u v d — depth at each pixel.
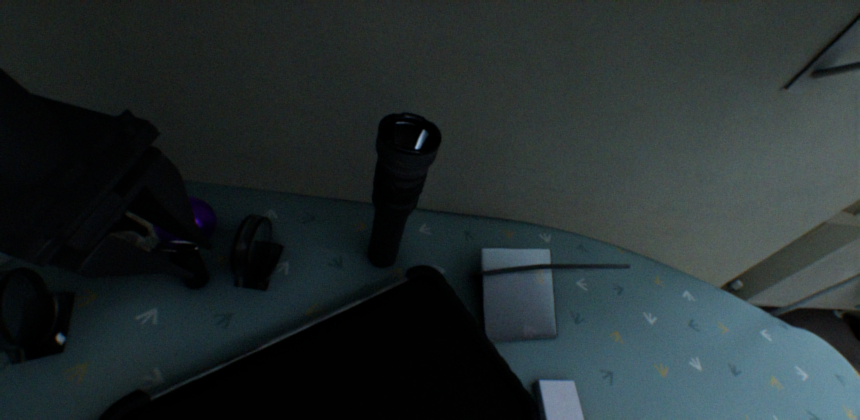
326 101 0.306
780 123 0.356
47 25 0.242
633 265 0.391
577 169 0.388
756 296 1.360
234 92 0.293
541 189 0.409
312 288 0.282
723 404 0.298
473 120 0.331
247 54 0.270
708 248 0.536
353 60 0.280
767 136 0.369
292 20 0.254
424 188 0.395
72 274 0.241
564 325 0.316
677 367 0.313
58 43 0.252
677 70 0.304
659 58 0.294
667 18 0.269
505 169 0.381
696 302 0.376
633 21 0.270
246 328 0.248
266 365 0.207
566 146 0.362
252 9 0.246
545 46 0.282
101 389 0.203
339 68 0.284
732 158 0.390
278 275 0.282
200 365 0.225
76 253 0.155
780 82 0.319
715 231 0.501
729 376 0.320
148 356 0.221
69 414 0.191
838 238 1.118
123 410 0.172
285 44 0.267
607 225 0.471
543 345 0.297
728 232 0.506
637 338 0.325
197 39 0.259
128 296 0.242
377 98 0.307
